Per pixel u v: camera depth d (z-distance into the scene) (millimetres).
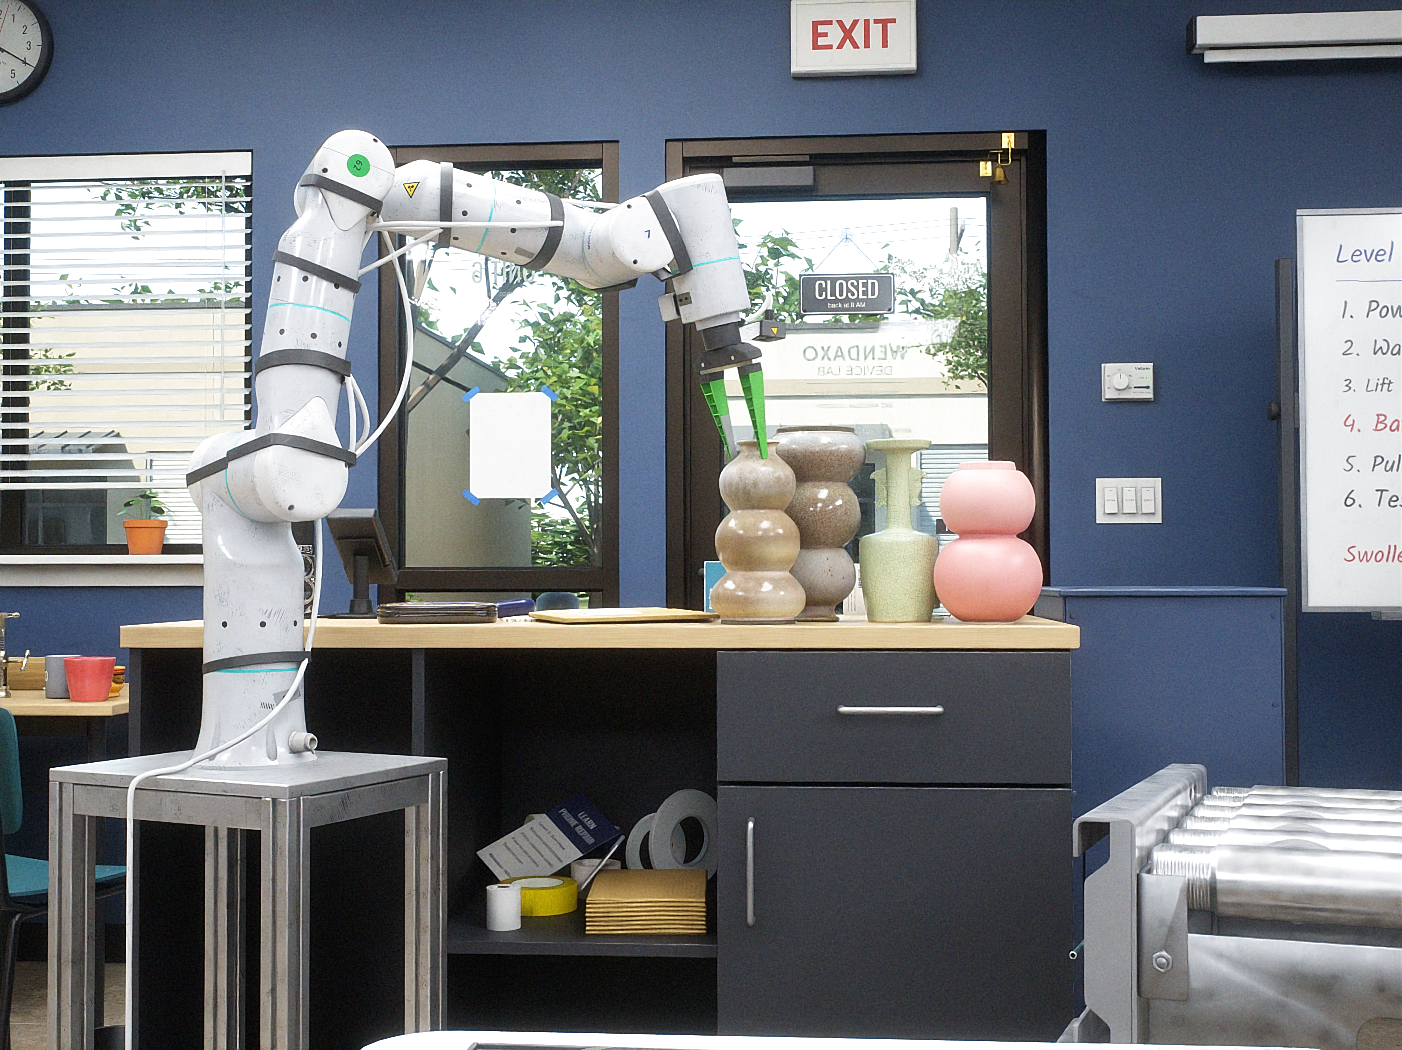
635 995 2782
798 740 2229
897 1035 2207
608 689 2800
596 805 2797
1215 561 4196
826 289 4378
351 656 2839
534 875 2593
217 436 2143
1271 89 4217
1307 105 4209
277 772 2023
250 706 2065
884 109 4297
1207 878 1344
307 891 1927
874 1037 2210
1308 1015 1292
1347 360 3719
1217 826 1655
